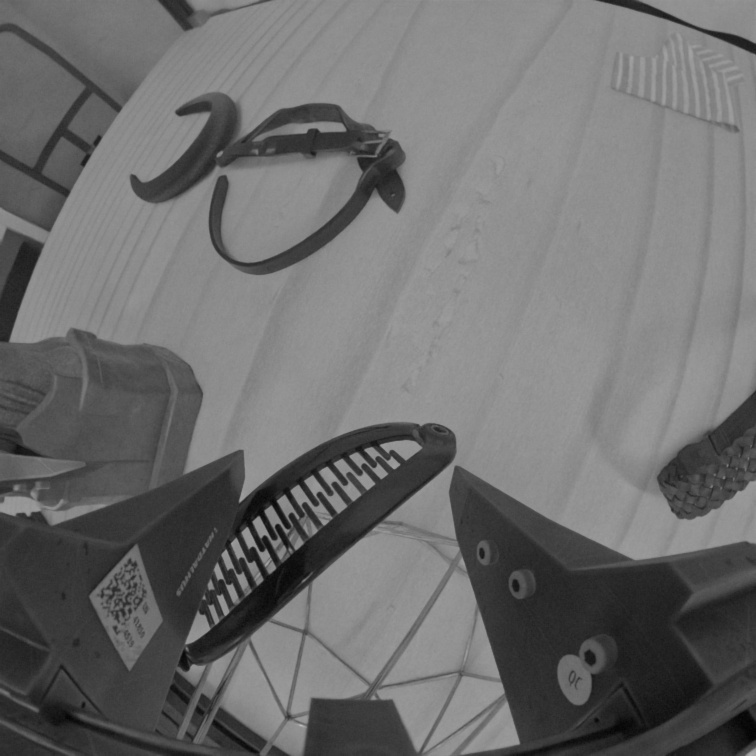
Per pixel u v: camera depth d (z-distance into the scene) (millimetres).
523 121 259
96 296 377
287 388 279
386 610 233
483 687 205
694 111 212
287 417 275
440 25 303
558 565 58
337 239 287
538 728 52
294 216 303
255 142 299
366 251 278
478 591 85
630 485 203
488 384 239
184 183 336
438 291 257
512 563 73
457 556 167
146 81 470
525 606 66
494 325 243
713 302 200
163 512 62
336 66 329
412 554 235
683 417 198
